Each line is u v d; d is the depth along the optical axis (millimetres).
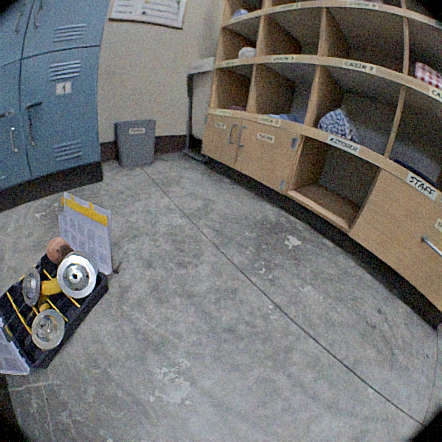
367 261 545
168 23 736
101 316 306
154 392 201
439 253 230
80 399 135
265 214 777
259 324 357
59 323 219
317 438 107
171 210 707
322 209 669
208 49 1053
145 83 981
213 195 863
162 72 998
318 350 292
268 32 545
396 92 319
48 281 265
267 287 451
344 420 124
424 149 404
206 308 381
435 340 181
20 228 438
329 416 146
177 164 1200
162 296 390
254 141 798
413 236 333
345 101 677
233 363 275
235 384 236
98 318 300
